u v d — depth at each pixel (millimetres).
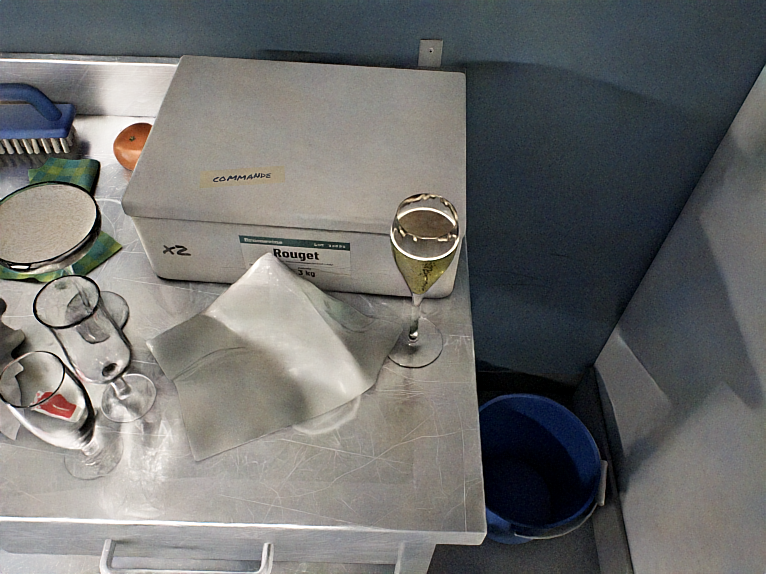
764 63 889
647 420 1231
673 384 1128
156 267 767
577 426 1359
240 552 739
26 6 845
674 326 1131
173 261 754
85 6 843
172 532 638
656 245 1199
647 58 887
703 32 854
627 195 1097
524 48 879
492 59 893
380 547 710
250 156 725
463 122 767
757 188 895
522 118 973
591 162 1040
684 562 1070
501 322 1416
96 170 884
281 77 807
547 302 1352
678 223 1128
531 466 1553
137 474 648
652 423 1209
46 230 622
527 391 1670
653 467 1199
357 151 733
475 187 1090
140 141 862
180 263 756
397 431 680
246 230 700
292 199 688
